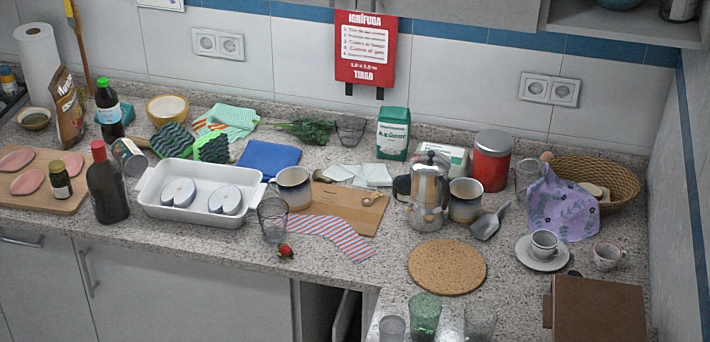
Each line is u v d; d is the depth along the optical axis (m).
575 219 2.152
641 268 2.068
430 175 2.041
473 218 2.190
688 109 1.905
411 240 2.136
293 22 2.349
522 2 1.801
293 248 2.109
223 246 2.111
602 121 2.307
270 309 2.220
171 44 2.493
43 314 2.476
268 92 2.516
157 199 2.238
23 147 2.391
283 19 2.351
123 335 2.445
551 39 2.196
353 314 2.546
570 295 1.734
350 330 2.491
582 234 2.149
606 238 2.151
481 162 2.236
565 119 2.330
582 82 2.250
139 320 2.383
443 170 2.052
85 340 2.505
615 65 2.198
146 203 2.146
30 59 2.469
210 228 2.162
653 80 2.198
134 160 2.297
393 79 2.328
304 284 2.218
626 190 2.239
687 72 1.987
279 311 2.216
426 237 2.146
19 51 2.467
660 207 2.051
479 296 1.989
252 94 2.534
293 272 2.054
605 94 2.255
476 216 2.201
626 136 2.317
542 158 2.341
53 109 2.570
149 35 2.492
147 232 2.148
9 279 2.411
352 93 2.404
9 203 2.206
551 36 2.190
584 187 2.251
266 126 2.514
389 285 2.014
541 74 2.260
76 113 2.411
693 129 1.816
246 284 2.182
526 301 1.979
